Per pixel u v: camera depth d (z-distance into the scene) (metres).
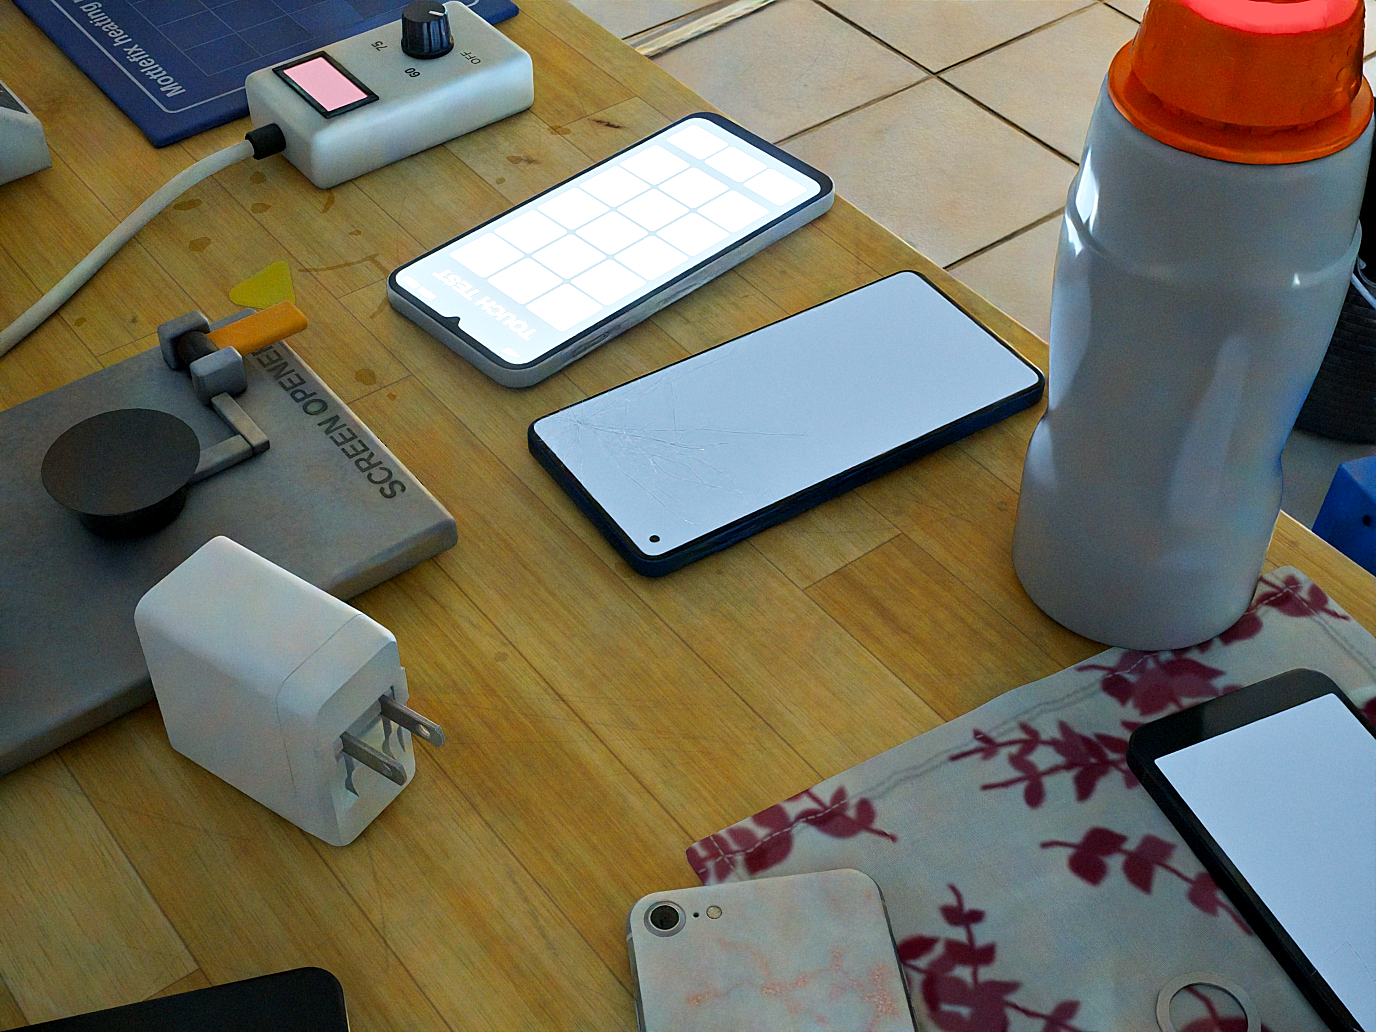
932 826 0.506
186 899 0.489
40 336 0.651
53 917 0.485
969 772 0.519
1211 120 0.443
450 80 0.722
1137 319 0.471
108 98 0.758
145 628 0.480
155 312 0.661
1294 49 0.426
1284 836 0.494
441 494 0.597
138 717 0.532
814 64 2.393
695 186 0.701
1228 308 0.459
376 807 0.503
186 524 0.561
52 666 0.521
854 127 2.291
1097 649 0.553
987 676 0.545
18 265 0.679
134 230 0.686
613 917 0.486
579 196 0.695
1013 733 0.527
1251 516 0.522
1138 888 0.492
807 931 0.473
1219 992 0.471
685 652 0.551
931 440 0.606
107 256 0.677
